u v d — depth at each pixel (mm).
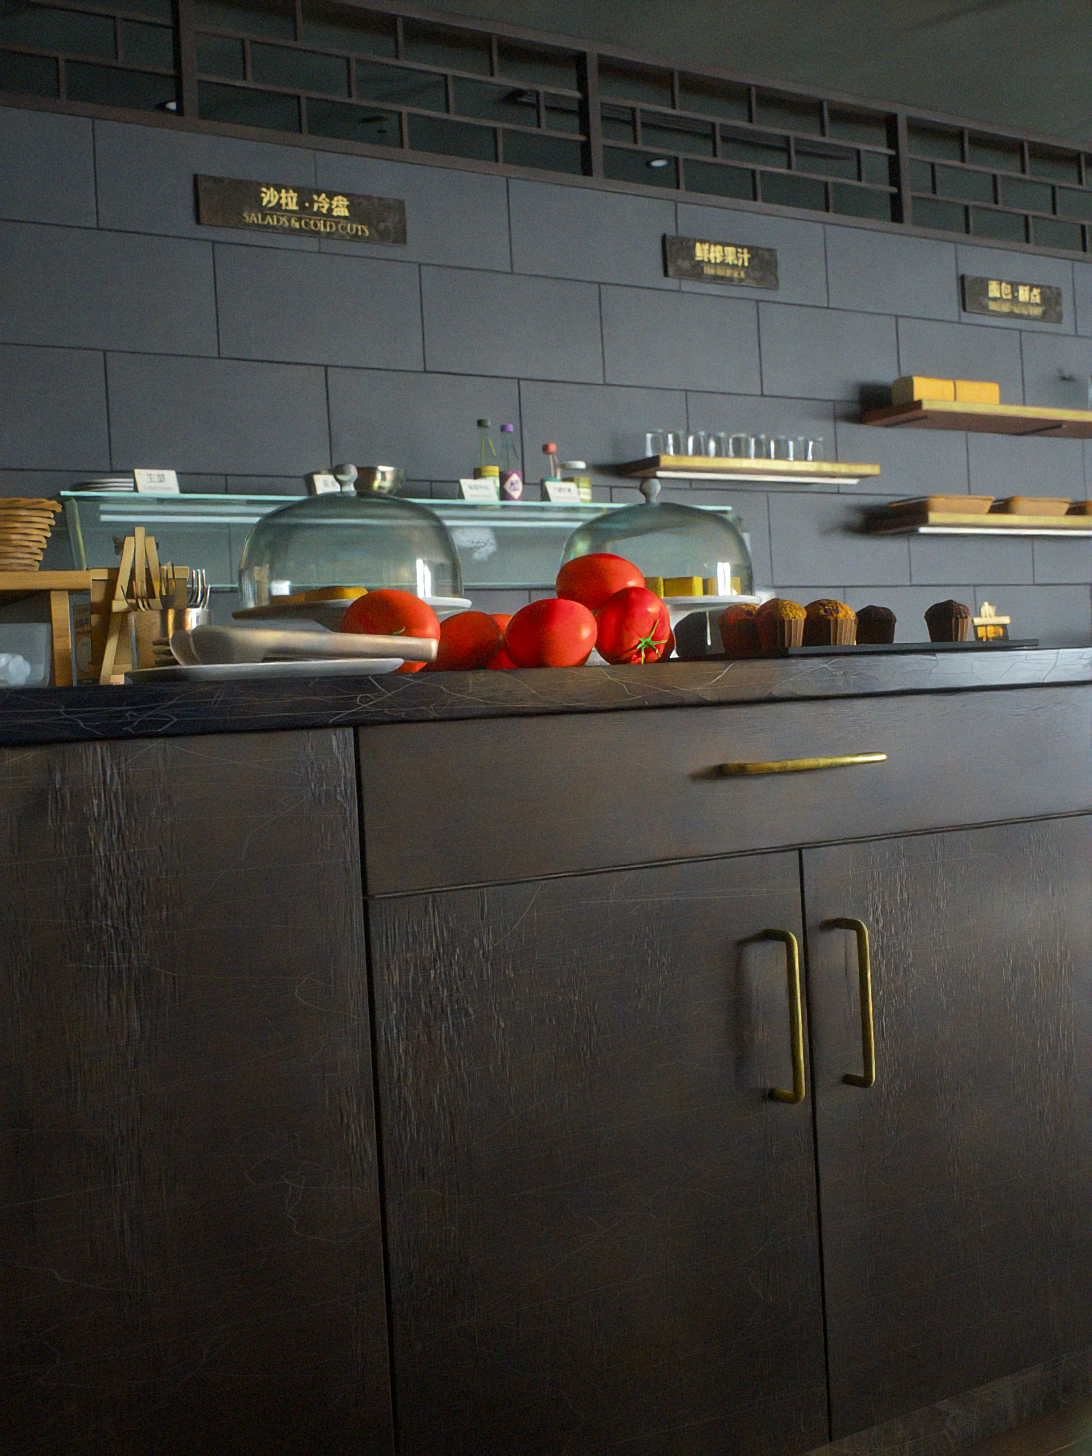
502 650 1904
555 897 1514
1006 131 5895
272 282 4361
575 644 1644
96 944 1289
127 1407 1292
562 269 4848
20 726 1227
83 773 1286
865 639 2022
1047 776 1866
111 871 1296
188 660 1436
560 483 4119
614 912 1548
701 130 5754
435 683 1413
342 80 5153
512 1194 1482
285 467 4369
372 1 4559
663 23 4853
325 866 1393
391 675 1391
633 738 1564
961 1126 1781
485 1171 1468
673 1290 1574
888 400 5529
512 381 4748
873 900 1721
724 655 1814
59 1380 1264
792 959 1612
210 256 4272
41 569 4022
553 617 1644
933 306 5652
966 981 1790
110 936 1295
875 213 6908
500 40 4824
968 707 1801
